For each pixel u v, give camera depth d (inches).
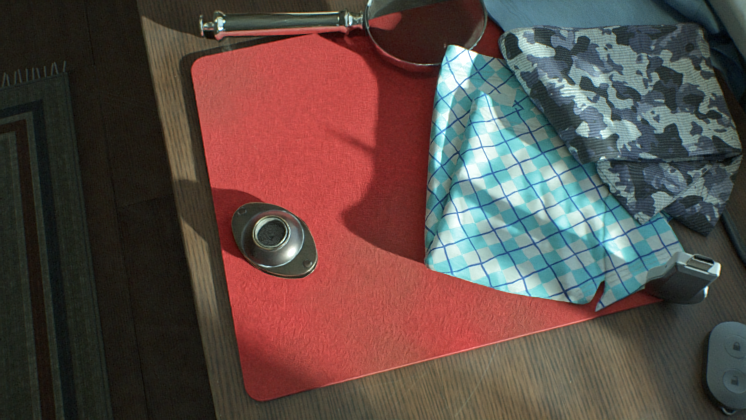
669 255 20.57
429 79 23.36
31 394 53.49
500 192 21.24
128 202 60.14
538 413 19.09
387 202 21.57
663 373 19.45
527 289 19.91
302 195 21.73
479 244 20.35
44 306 56.29
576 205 21.04
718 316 20.07
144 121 63.37
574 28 23.21
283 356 19.72
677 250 20.65
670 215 21.16
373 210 21.47
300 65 23.69
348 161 22.17
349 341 19.85
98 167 61.53
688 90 22.41
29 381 53.89
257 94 23.26
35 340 55.18
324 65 23.67
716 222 20.87
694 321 20.02
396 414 19.16
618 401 19.17
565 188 21.24
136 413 52.95
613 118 21.41
